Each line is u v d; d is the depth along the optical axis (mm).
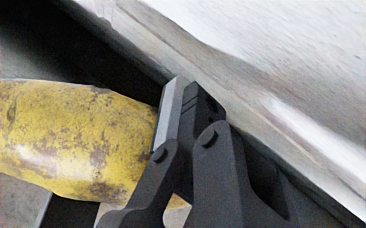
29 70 498
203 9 120
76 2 449
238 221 83
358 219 561
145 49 397
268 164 113
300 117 170
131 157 149
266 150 571
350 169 202
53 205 172
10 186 384
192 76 327
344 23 66
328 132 158
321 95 117
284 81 133
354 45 71
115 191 154
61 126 148
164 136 132
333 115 128
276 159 606
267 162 113
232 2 96
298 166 427
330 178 312
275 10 82
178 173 118
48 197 175
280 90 149
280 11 81
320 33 77
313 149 230
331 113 127
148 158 151
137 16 225
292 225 100
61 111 148
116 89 1248
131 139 149
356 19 62
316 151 229
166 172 115
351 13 61
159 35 251
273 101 180
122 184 152
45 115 148
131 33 343
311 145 222
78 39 1212
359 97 95
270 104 193
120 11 256
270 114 223
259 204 92
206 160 105
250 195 91
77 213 179
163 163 119
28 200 388
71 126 148
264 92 175
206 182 99
